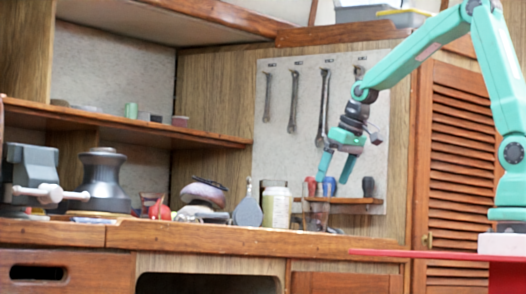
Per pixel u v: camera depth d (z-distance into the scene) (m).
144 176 3.480
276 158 3.322
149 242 2.298
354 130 2.854
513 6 4.255
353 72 3.170
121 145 3.408
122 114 3.414
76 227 2.151
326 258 2.763
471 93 3.339
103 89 3.356
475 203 3.534
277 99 3.340
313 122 3.258
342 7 3.437
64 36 3.245
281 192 2.737
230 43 3.485
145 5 3.000
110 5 3.026
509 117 2.597
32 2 2.894
